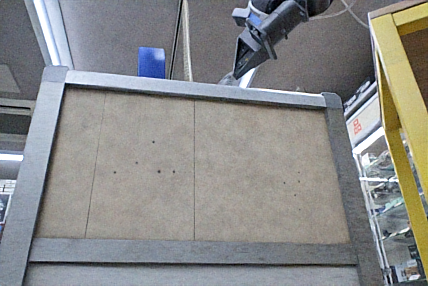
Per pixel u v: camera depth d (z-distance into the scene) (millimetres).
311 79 3310
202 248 547
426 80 710
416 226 729
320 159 675
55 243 510
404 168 785
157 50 795
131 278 515
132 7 2517
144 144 619
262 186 625
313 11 814
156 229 554
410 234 2555
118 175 584
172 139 634
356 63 3118
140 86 661
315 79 3311
